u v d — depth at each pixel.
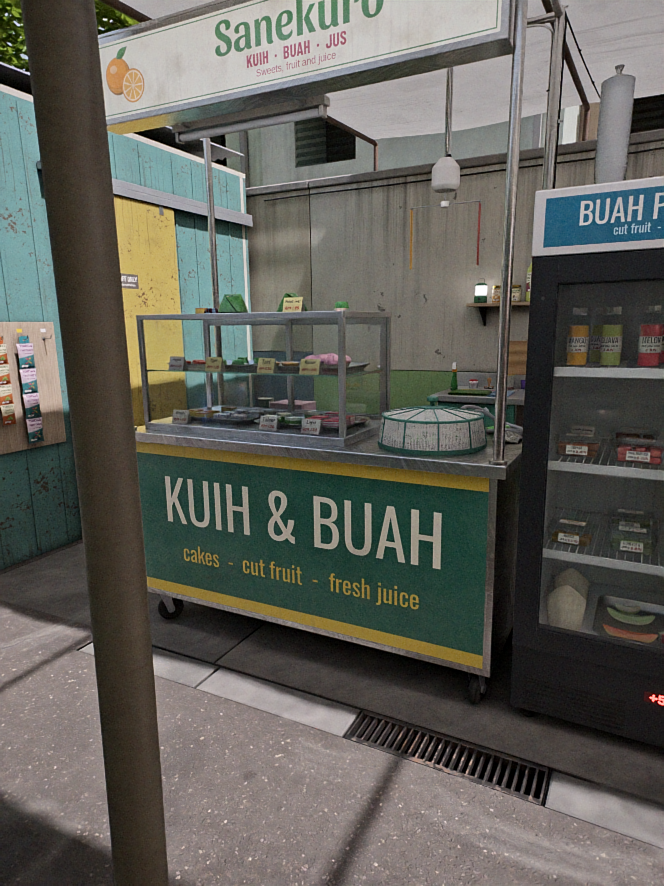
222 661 2.333
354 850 1.502
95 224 0.447
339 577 2.139
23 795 1.698
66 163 0.433
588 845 1.515
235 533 2.320
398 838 1.535
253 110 2.068
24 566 3.289
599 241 1.585
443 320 4.392
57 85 0.423
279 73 1.841
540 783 1.795
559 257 1.636
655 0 2.442
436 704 2.057
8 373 3.132
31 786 1.729
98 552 0.494
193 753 1.842
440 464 1.854
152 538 2.532
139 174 3.874
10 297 3.167
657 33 2.745
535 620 1.857
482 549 1.875
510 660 2.317
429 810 1.619
